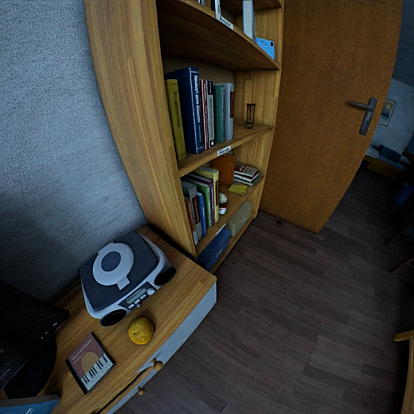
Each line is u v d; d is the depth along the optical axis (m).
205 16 0.143
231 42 0.266
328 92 0.501
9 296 0.110
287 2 0.264
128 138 0.301
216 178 0.499
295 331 0.579
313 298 0.703
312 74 0.491
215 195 0.548
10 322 0.100
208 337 0.612
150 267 0.335
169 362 0.502
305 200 0.992
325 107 0.562
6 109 0.104
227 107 0.385
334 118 0.565
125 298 0.287
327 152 0.704
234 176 0.924
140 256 0.358
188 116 0.298
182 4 0.103
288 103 0.680
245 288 0.821
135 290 0.305
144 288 0.326
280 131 0.824
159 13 0.118
